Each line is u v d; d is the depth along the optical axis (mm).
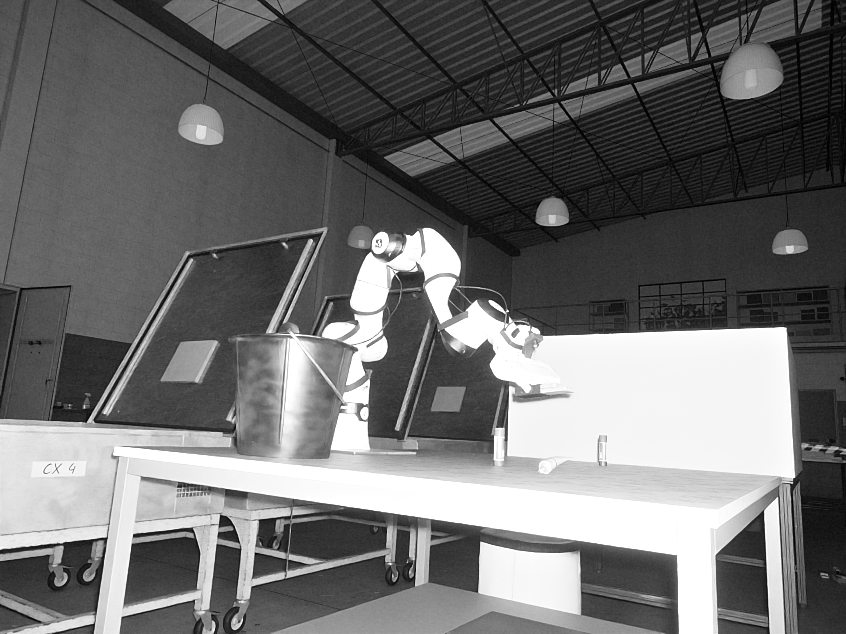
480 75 11454
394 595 2226
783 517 2303
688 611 749
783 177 16783
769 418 2374
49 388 6098
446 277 1747
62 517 1877
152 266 9439
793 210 16618
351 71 11329
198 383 2788
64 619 1870
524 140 14076
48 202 8188
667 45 11245
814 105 13412
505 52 11113
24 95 7865
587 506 828
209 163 10454
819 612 3232
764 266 16742
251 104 11305
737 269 17093
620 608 3090
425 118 12970
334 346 1385
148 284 9365
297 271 2899
